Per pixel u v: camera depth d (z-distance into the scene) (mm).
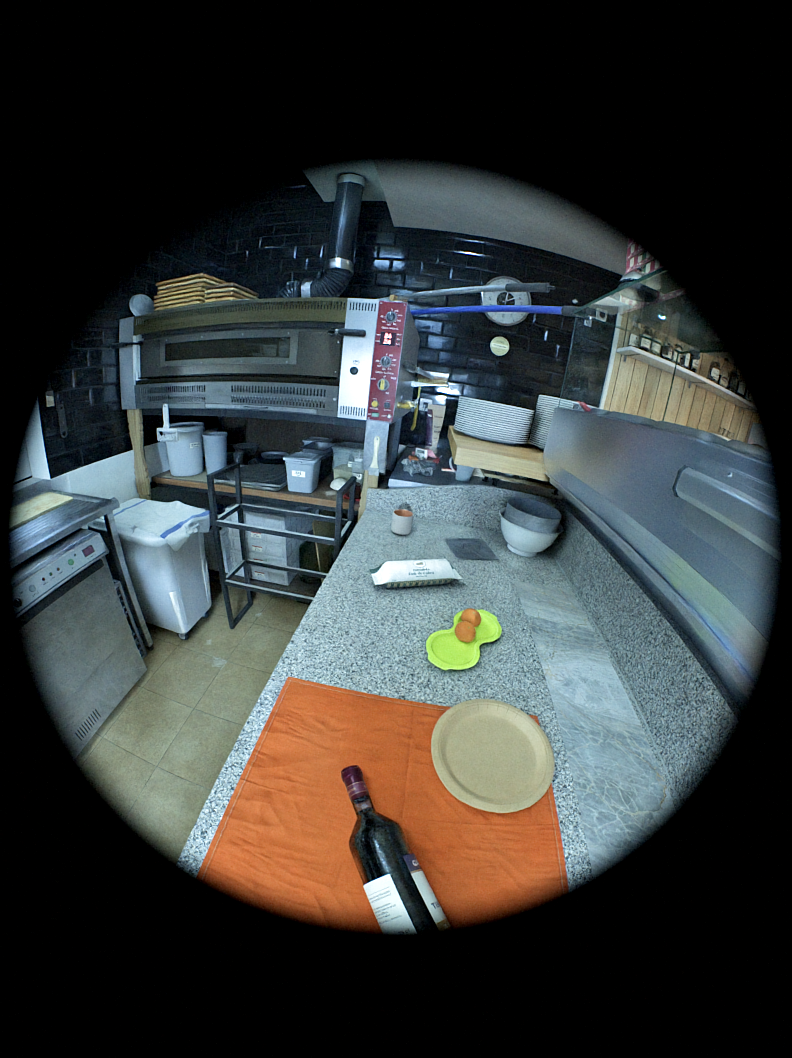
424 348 2039
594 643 800
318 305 1181
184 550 1493
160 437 1452
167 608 1508
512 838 372
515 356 1981
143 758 1023
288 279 1887
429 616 845
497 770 478
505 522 1197
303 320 1178
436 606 887
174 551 1408
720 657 270
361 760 479
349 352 1224
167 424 1419
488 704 592
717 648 278
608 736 537
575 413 703
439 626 813
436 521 1427
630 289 469
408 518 1233
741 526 221
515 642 785
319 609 815
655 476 402
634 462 458
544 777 454
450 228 1598
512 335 1920
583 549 1029
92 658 1010
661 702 533
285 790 412
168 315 1185
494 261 1704
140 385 1350
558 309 799
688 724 440
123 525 1315
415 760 489
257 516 1825
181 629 1585
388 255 1766
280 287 1918
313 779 437
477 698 621
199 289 1216
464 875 323
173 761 1058
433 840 370
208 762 1102
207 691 1416
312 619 778
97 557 998
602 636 825
